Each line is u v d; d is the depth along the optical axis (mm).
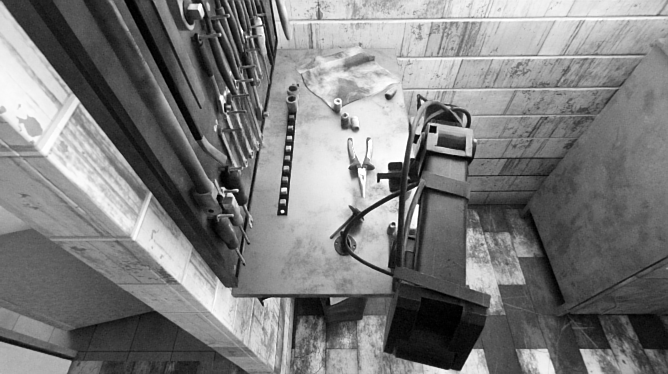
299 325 1677
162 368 1577
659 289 1306
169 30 379
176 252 476
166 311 600
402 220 351
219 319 646
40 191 303
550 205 1712
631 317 1680
